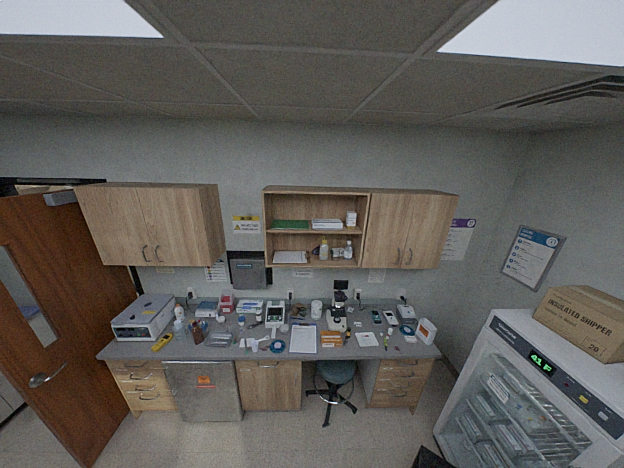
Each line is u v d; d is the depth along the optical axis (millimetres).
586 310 927
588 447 781
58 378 1312
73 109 1255
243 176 1602
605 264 1156
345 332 1746
